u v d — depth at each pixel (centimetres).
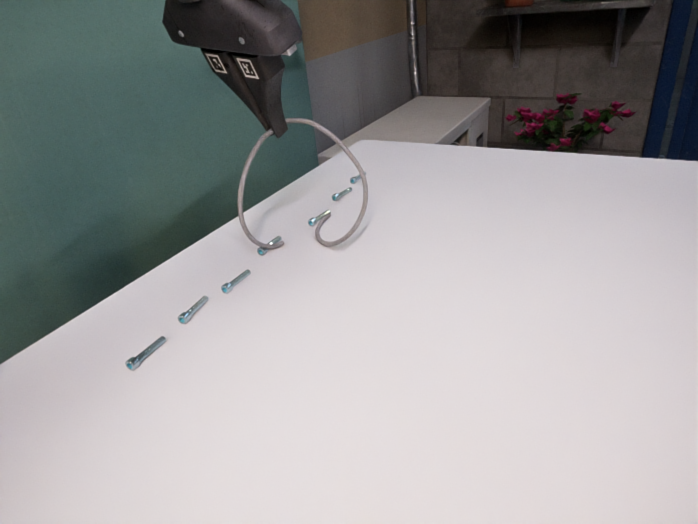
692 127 190.9
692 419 29.6
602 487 26.4
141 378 37.3
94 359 39.8
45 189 76.7
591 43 186.3
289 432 31.5
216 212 102.8
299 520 26.3
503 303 41.4
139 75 83.5
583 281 43.2
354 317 41.6
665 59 180.3
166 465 30.2
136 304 46.5
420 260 48.8
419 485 27.4
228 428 32.3
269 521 26.4
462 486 27.2
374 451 29.7
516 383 33.4
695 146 193.3
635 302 39.9
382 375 35.3
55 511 28.1
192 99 92.2
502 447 29.1
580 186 61.0
